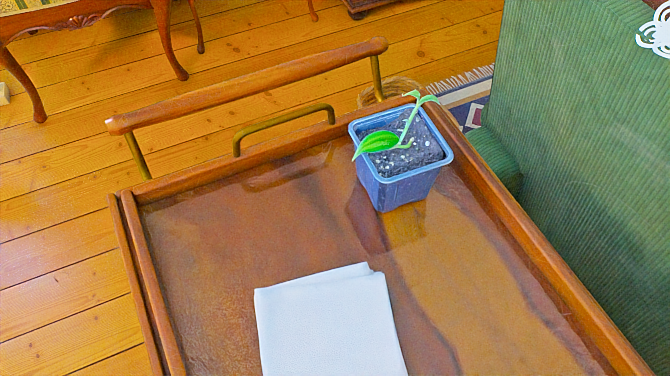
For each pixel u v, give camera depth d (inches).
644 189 24.43
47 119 65.18
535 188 34.86
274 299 20.11
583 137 27.04
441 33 76.17
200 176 23.23
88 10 56.08
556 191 32.37
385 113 22.15
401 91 64.52
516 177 35.53
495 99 34.26
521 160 34.80
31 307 51.01
